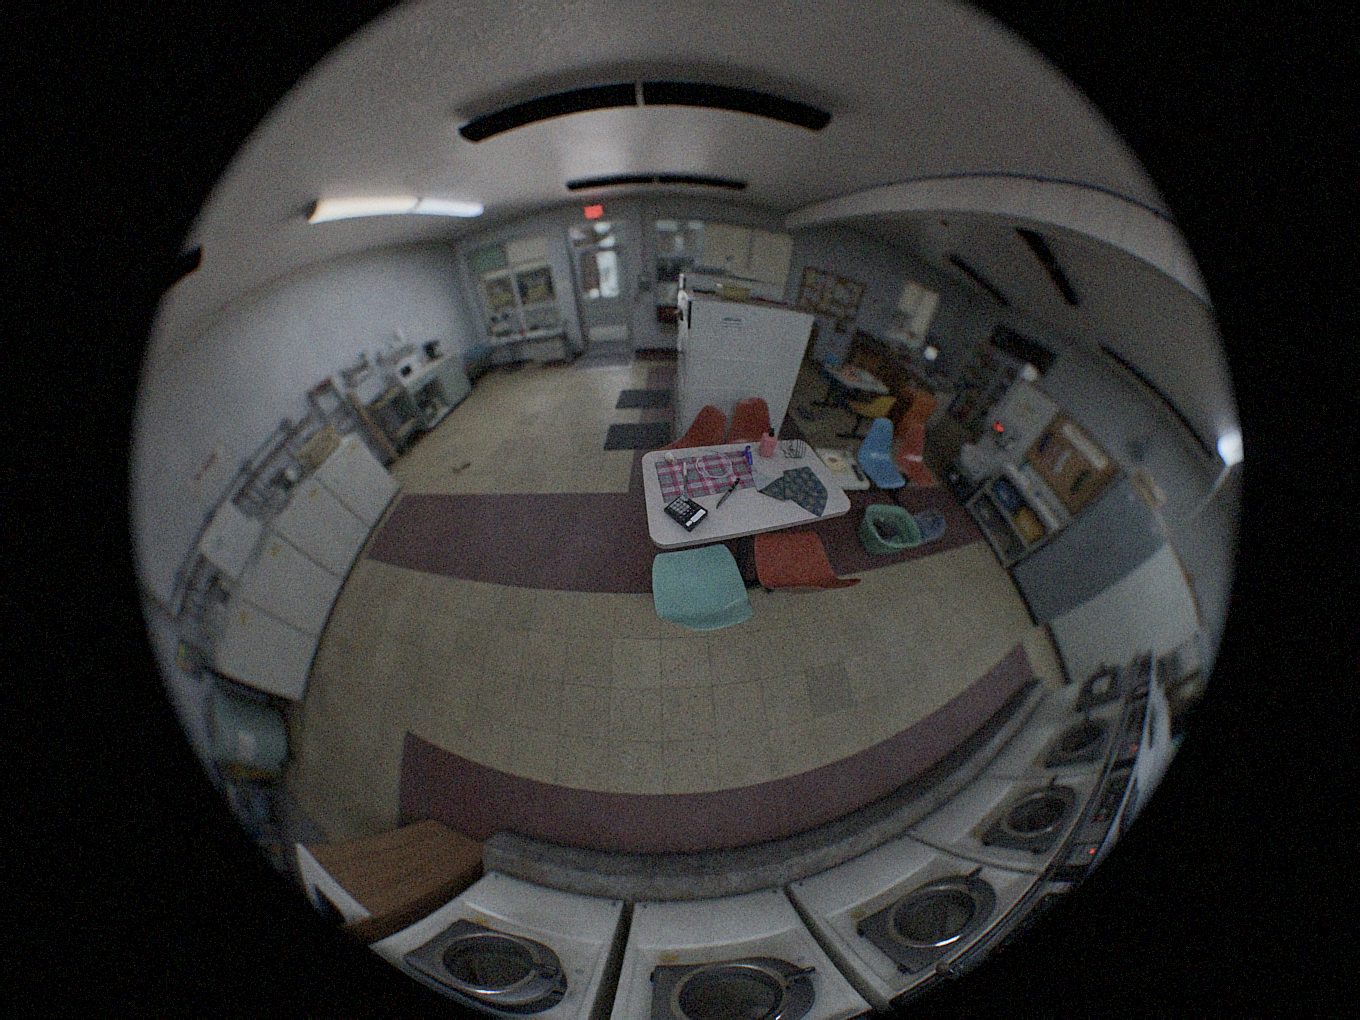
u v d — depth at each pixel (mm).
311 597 731
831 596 1553
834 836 448
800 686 1160
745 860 433
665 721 1044
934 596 1465
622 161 1404
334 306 940
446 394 3012
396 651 972
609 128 823
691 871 392
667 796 755
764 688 1169
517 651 1212
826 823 564
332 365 1175
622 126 820
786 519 1125
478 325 3777
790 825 599
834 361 3180
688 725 1032
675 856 495
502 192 1469
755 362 1645
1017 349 2340
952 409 4307
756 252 3393
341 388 1377
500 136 568
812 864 339
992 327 2797
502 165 945
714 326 1449
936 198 670
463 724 823
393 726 623
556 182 1634
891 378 3637
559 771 783
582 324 4315
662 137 1016
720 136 976
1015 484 1437
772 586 1156
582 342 4553
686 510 1107
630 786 781
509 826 480
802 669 1230
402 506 1863
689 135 987
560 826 559
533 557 1679
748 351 1585
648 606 1509
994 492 1730
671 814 684
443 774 563
